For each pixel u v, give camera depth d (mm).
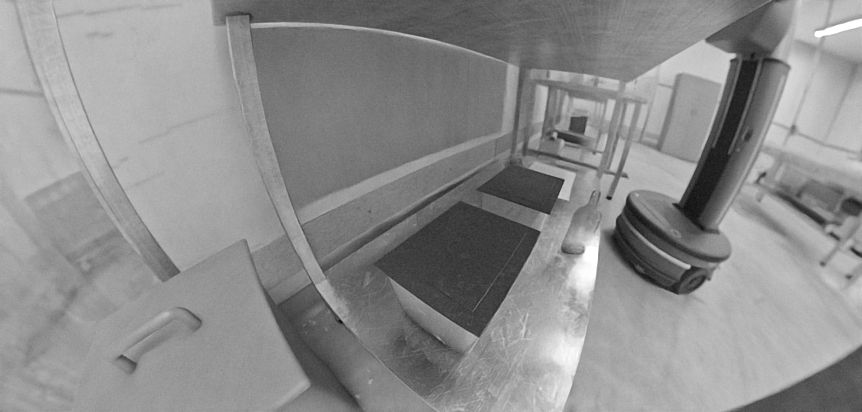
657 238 624
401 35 557
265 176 317
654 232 629
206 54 214
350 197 642
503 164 1246
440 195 1068
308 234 546
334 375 451
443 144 946
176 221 255
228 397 100
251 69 231
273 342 159
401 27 430
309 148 481
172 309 121
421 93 728
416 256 362
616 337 512
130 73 118
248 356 139
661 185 1638
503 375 313
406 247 385
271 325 175
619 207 1239
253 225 411
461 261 353
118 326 95
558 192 581
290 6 212
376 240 646
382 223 799
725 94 412
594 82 1068
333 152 542
